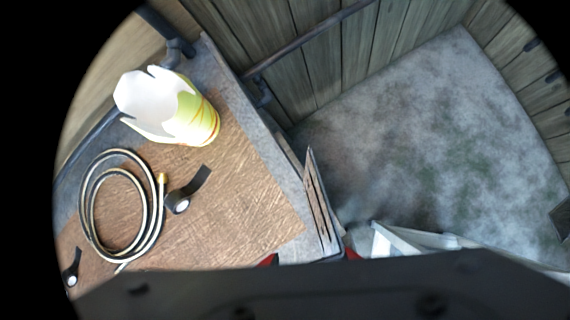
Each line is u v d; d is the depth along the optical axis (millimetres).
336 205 1230
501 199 1164
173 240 455
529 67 953
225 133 444
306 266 71
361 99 1212
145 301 52
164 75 348
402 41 1029
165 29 353
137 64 405
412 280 58
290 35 624
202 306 51
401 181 1203
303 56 761
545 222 1145
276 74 756
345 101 1218
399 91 1196
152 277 67
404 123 1197
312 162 155
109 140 466
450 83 1175
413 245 525
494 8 901
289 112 1064
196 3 388
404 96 1195
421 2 796
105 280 64
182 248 454
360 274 64
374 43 916
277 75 764
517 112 1148
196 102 346
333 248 151
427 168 1192
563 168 1094
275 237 439
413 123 1194
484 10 964
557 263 1141
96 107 418
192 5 386
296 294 54
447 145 1182
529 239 1154
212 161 446
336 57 864
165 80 360
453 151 1180
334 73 971
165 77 353
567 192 1131
